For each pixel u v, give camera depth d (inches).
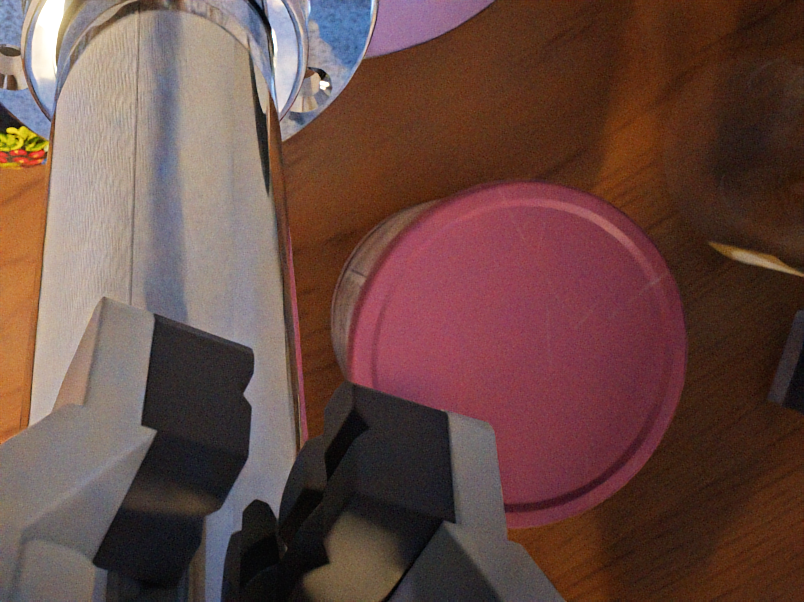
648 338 17.11
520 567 5.06
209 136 7.76
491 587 4.93
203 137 7.74
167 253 6.99
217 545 5.69
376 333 16.95
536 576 5.04
